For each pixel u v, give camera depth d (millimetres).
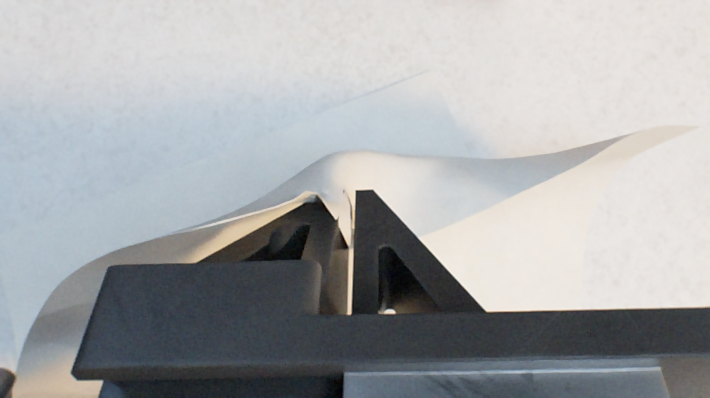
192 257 165
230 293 81
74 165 269
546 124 277
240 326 78
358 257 115
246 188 269
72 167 269
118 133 271
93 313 80
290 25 278
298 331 77
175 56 275
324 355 74
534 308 249
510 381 73
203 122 273
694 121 279
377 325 77
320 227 110
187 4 278
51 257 263
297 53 277
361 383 74
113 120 272
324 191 124
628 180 275
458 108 277
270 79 276
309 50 277
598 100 279
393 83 277
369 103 273
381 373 75
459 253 239
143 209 267
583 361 73
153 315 80
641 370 73
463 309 106
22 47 274
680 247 273
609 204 274
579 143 276
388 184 158
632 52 281
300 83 276
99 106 272
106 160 270
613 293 270
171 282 83
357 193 128
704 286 272
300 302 80
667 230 274
